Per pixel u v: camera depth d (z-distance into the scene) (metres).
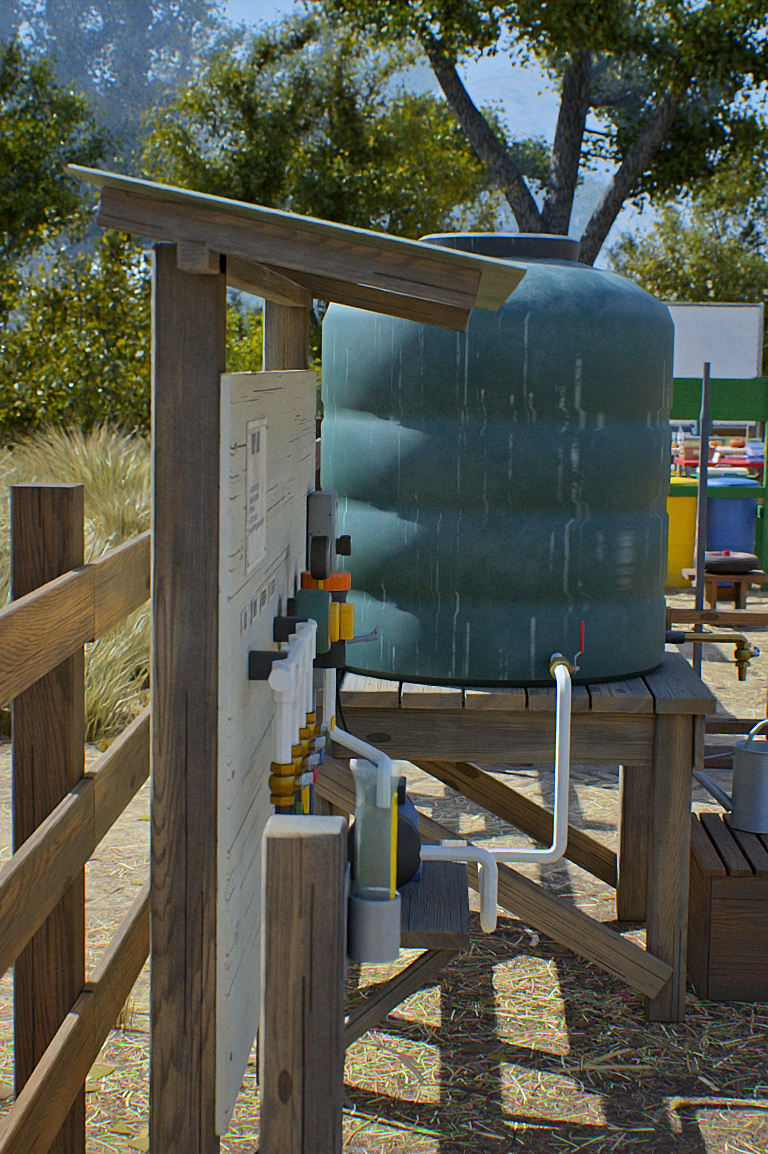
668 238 38.235
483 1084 4.314
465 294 2.476
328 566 3.531
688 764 4.673
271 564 3.239
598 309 4.674
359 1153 3.927
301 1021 2.194
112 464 19.856
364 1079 4.333
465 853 3.820
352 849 3.814
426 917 3.693
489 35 48.525
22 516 3.396
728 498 13.955
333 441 4.909
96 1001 3.554
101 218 2.484
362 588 4.835
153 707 2.663
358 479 4.813
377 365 4.739
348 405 4.840
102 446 21.675
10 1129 2.889
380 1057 4.472
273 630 3.299
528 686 4.721
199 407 2.619
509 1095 4.252
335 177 40.767
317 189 40.800
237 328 38.623
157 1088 2.718
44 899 3.069
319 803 4.718
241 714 2.815
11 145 36.750
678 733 4.666
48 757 3.436
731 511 13.962
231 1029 2.763
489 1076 4.363
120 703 8.748
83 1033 3.429
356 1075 4.357
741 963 4.896
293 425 3.629
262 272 3.177
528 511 4.664
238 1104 4.176
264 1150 2.211
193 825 2.678
